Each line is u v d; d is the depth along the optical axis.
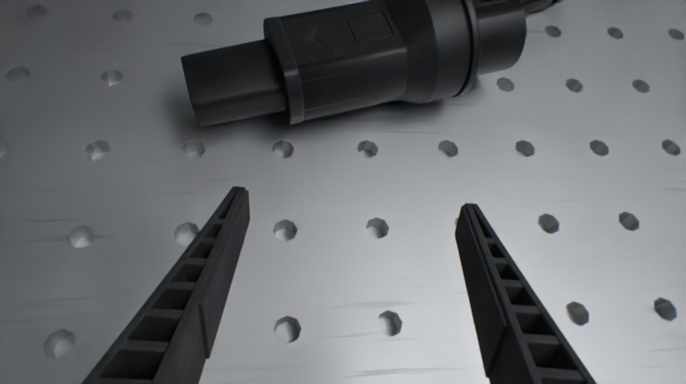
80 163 0.259
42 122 0.268
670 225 0.286
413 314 0.241
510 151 0.298
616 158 0.306
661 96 0.337
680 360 0.247
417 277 0.251
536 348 0.103
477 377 0.230
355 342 0.231
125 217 0.247
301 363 0.223
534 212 0.279
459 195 0.278
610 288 0.261
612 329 0.250
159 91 0.288
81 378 0.210
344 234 0.257
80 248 0.237
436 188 0.279
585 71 0.340
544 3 0.355
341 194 0.269
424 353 0.232
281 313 0.233
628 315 0.255
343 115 0.296
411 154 0.288
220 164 0.269
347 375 0.223
